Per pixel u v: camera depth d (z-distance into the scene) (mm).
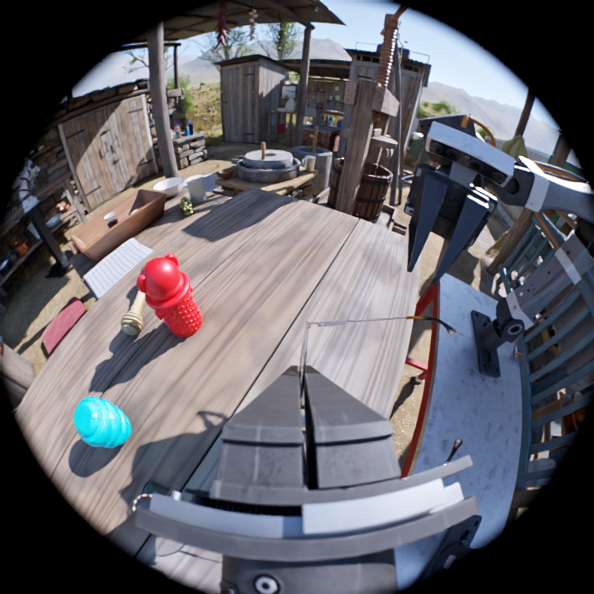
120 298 378
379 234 592
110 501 139
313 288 438
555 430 683
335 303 416
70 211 1573
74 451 166
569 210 126
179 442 233
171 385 286
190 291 325
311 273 464
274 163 1288
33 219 880
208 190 2341
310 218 612
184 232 537
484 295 525
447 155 147
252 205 645
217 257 477
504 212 3397
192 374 303
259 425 59
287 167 1374
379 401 299
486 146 117
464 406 317
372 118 622
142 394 267
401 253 544
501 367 370
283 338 372
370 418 62
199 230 544
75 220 1917
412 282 475
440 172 173
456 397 330
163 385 283
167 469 204
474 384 346
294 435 56
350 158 776
